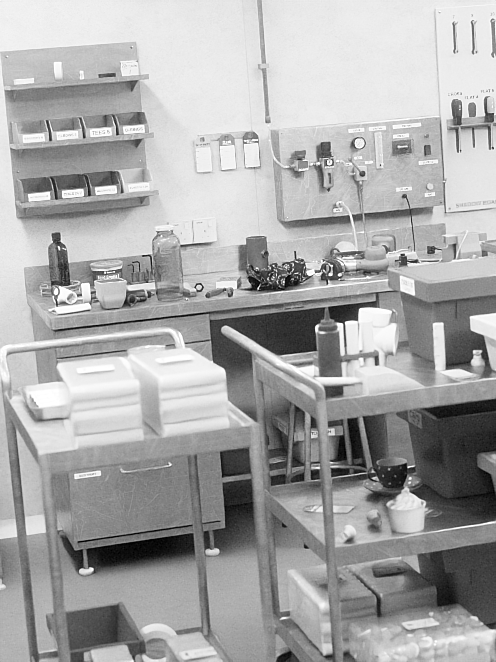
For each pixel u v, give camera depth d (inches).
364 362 154.59
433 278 167.98
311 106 233.76
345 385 153.75
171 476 209.58
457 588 162.69
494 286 157.91
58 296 211.27
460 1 237.14
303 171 229.19
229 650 181.01
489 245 236.19
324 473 145.58
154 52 226.73
